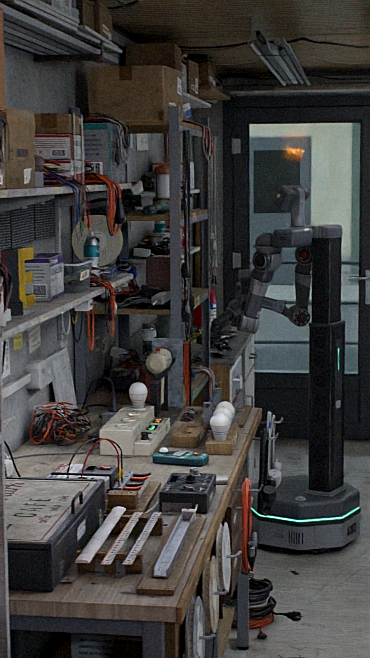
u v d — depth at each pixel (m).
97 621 2.385
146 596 2.380
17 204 3.245
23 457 3.558
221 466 3.429
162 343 4.275
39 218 3.881
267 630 4.520
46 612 2.362
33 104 3.837
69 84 4.314
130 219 4.324
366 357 7.609
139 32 5.289
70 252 4.355
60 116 3.511
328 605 4.775
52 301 3.356
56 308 3.187
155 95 4.297
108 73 4.321
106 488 3.071
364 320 7.581
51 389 4.102
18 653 3.475
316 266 5.364
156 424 3.816
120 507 2.853
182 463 3.434
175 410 4.229
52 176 3.350
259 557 5.378
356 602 4.806
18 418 3.702
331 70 7.341
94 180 3.786
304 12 4.662
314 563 5.289
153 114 4.307
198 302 4.854
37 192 2.985
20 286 3.155
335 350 5.395
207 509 2.961
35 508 2.663
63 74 4.225
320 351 5.386
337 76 7.384
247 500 3.203
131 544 2.715
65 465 3.223
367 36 5.525
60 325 4.172
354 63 6.284
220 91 6.686
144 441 3.575
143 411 3.835
